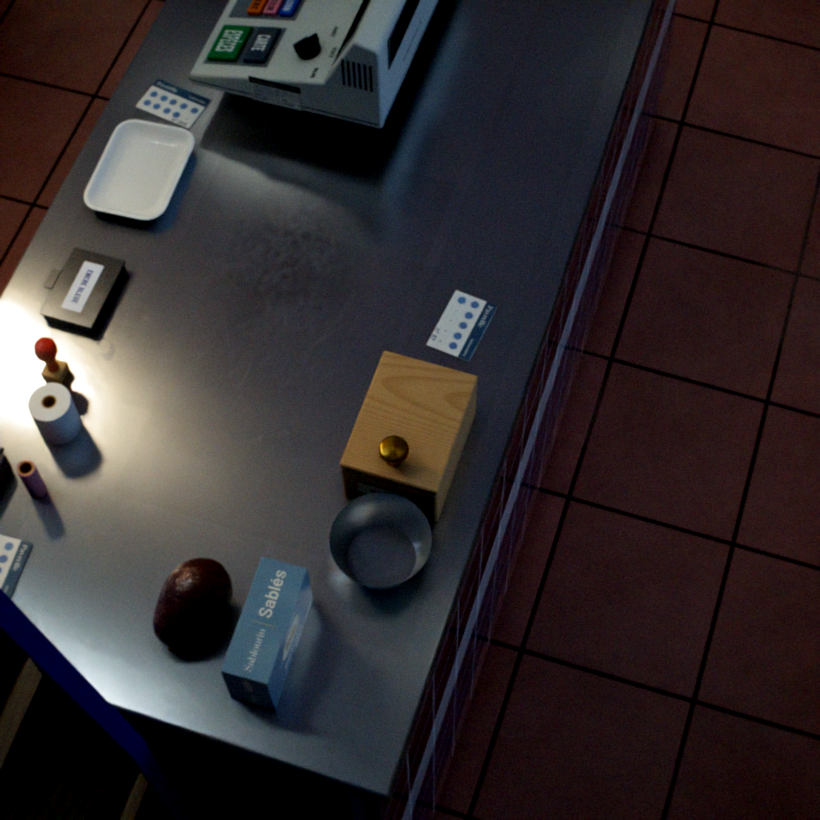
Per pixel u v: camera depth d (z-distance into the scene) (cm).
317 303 176.1
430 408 159.7
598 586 252.4
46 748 154.0
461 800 234.6
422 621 156.5
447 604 157.4
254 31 185.6
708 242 287.1
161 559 160.2
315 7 185.5
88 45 314.2
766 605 250.3
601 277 270.7
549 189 184.0
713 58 310.5
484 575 202.4
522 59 194.6
